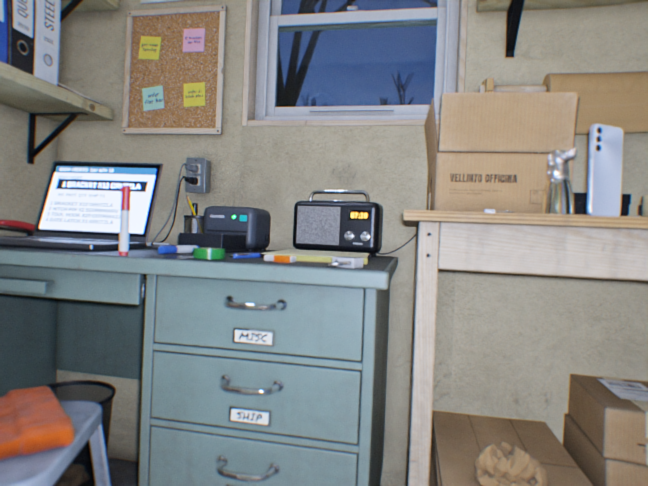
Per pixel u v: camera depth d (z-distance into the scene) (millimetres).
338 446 804
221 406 846
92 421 729
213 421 849
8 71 1163
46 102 1368
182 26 1539
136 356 1531
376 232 1263
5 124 1427
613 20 1293
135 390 1580
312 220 1317
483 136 941
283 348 824
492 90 1233
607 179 836
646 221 772
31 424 633
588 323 1302
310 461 813
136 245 1144
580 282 1307
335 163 1447
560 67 1319
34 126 1532
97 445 804
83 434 688
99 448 804
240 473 795
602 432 1004
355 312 798
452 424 1230
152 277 874
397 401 1406
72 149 1632
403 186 1405
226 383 825
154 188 1237
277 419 825
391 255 1411
